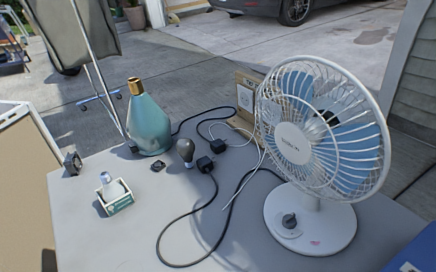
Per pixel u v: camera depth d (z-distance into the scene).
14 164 0.945
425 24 1.598
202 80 3.150
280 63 0.431
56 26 1.674
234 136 0.906
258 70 3.231
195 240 0.594
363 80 2.745
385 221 0.585
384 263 0.511
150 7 5.293
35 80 3.723
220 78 3.148
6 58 4.104
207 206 0.668
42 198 1.068
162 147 0.856
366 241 0.552
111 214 0.669
